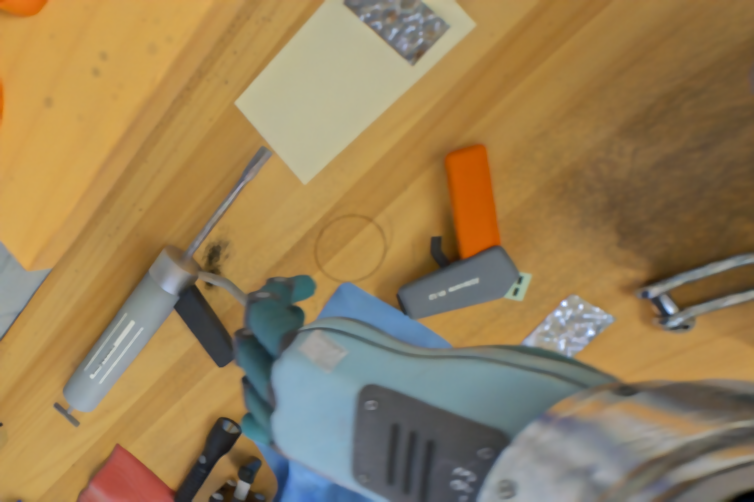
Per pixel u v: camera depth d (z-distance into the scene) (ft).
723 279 1.673
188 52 0.762
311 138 2.066
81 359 2.826
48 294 2.825
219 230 2.318
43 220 0.911
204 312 2.325
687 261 1.688
